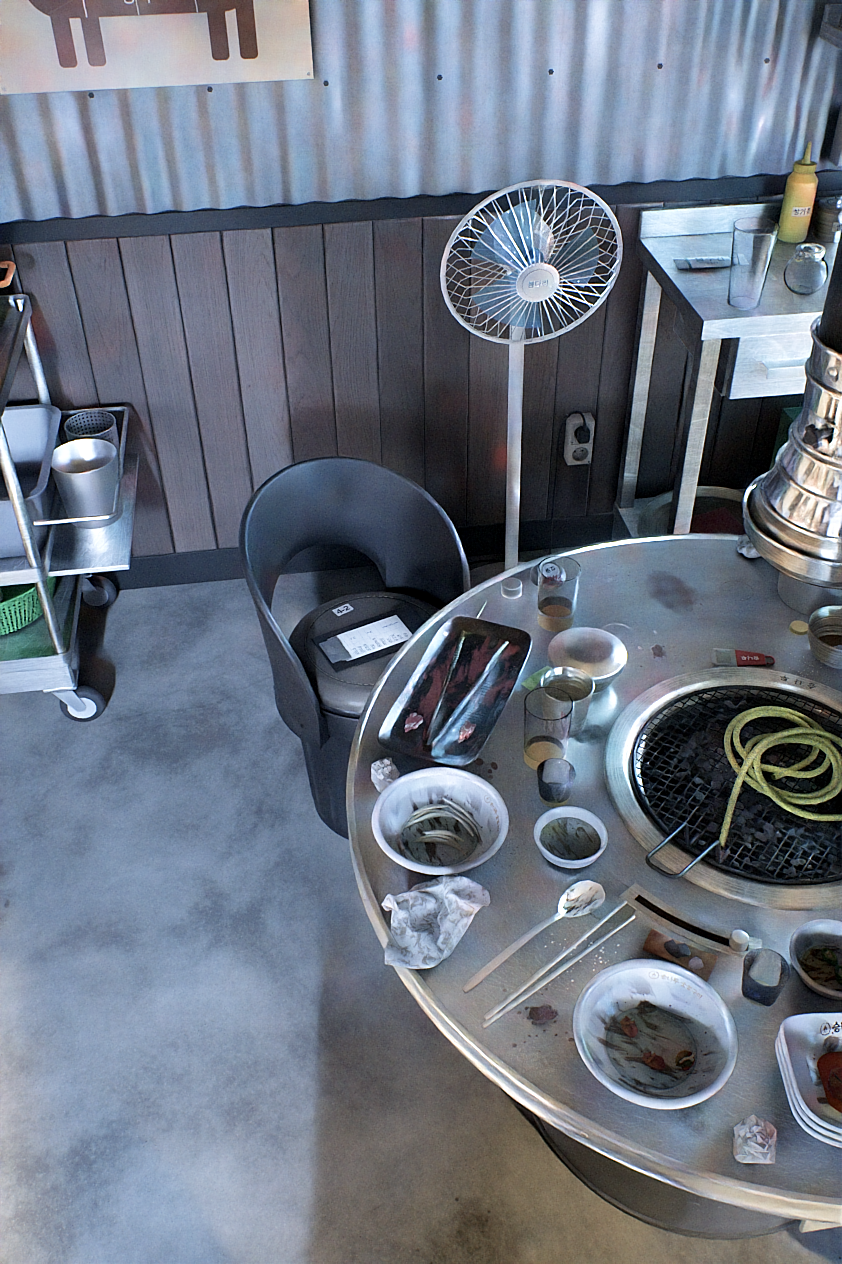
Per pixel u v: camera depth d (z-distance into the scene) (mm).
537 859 1390
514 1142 1829
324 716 2062
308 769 2286
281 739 2533
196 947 2118
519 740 1547
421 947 1274
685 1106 1105
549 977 1261
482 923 1320
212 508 2840
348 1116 1865
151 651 2769
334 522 2193
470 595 1791
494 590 1802
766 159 2495
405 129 2332
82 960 2099
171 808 2381
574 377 2753
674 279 2358
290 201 2393
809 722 1551
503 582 1789
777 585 1804
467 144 2374
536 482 2930
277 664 2021
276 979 2064
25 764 2483
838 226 2477
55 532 2414
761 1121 1116
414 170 2397
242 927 2151
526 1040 1205
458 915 1285
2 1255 1706
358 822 1439
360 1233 1725
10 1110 1880
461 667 1653
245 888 2221
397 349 2638
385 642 2118
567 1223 1732
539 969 1272
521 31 2249
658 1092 1148
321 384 2666
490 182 2441
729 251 2470
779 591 1777
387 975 2068
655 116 2388
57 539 2392
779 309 2241
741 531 2806
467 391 2736
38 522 2223
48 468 2307
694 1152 1112
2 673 2427
